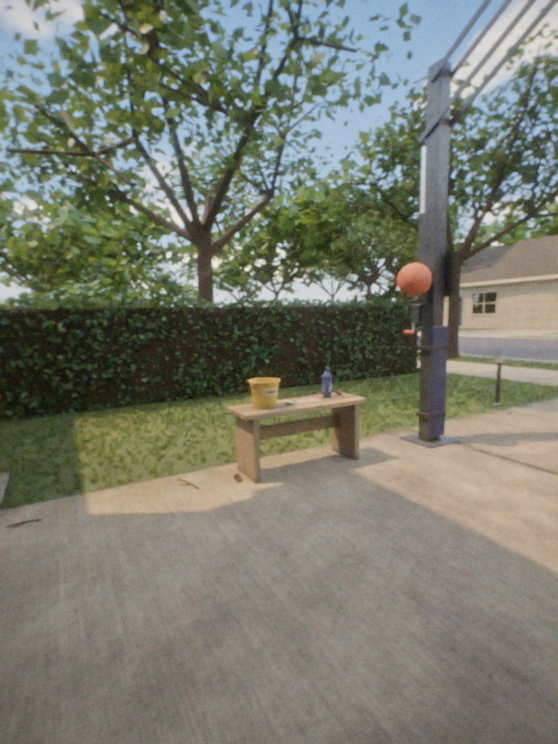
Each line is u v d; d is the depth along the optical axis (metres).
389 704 1.050
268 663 1.183
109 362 4.608
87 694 1.098
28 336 4.277
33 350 4.313
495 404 4.430
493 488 2.328
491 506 2.112
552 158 8.951
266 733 0.984
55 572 1.640
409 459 2.828
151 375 4.924
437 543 1.783
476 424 3.679
